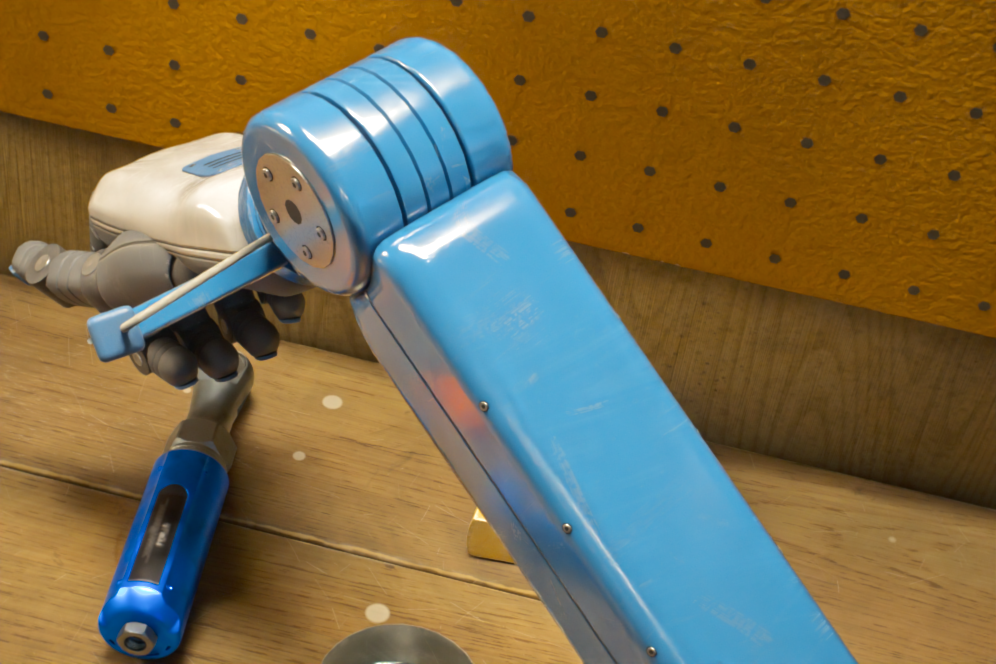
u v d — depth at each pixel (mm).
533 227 638
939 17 815
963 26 815
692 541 621
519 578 943
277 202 651
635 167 907
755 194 901
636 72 870
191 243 744
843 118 860
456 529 965
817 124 866
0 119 1017
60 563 913
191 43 920
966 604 966
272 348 873
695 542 621
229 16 904
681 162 898
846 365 992
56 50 943
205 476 917
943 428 1005
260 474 980
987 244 888
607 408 625
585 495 612
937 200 878
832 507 1013
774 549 634
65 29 933
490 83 894
